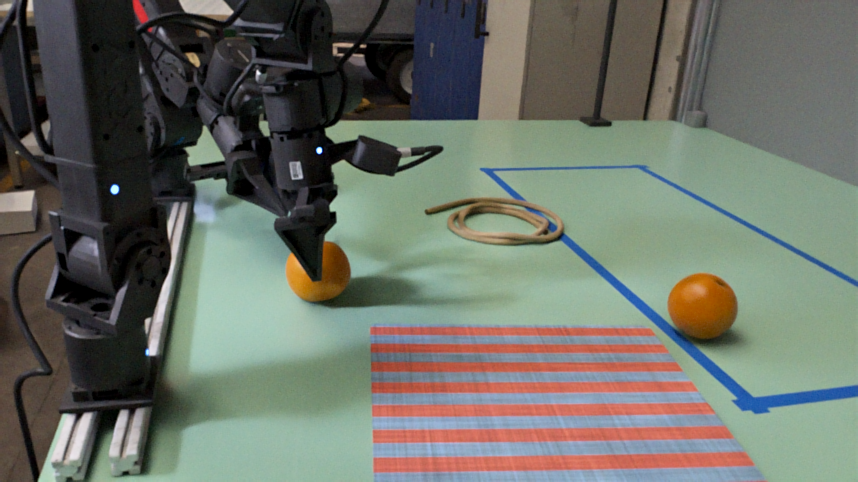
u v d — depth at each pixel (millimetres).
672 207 1114
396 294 776
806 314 777
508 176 1231
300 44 626
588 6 2375
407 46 5672
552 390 610
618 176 1267
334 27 5353
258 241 899
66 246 504
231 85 802
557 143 1483
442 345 674
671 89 2459
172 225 883
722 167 1368
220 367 622
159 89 909
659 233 999
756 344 708
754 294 821
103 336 503
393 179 1181
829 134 1345
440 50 3647
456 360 649
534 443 541
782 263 916
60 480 476
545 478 504
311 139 674
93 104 451
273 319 709
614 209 1090
